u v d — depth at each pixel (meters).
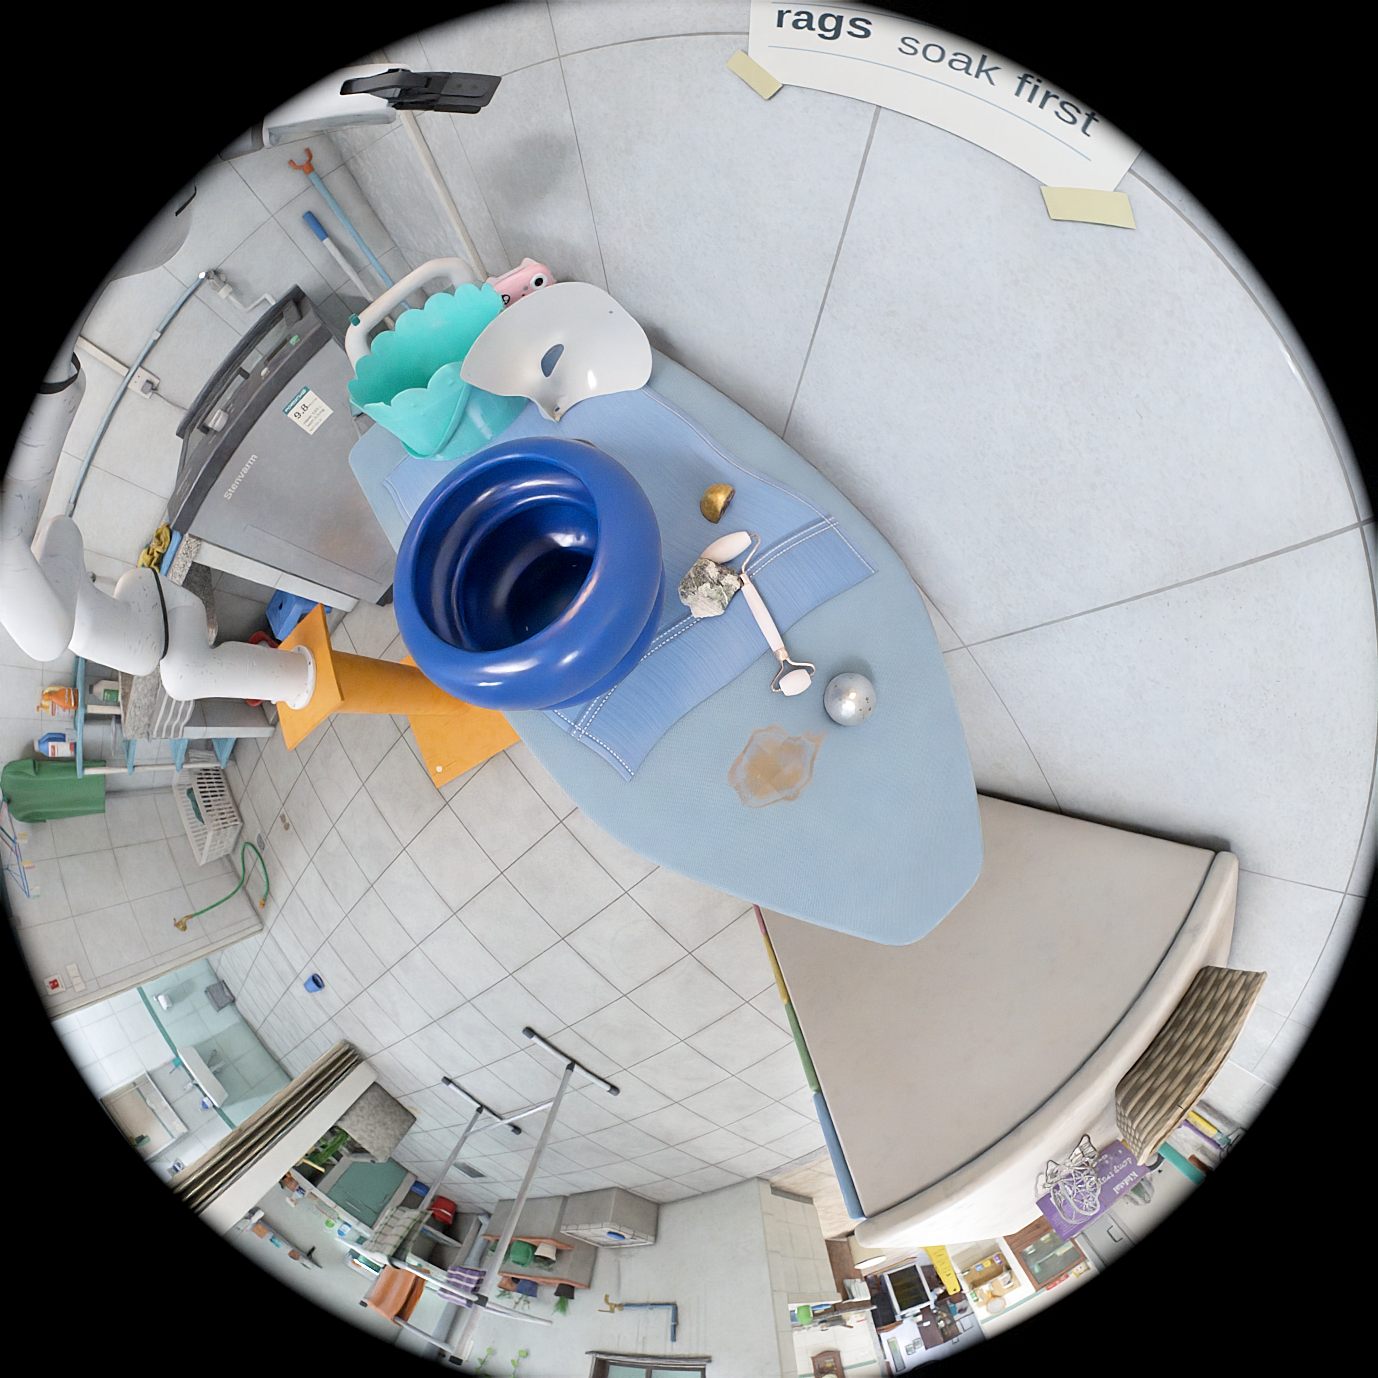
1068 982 0.175
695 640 0.326
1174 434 0.061
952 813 0.313
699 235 0.185
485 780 1.168
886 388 0.216
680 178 0.131
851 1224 0.908
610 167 0.136
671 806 0.321
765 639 0.324
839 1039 0.328
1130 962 0.132
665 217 0.179
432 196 0.225
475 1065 1.096
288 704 0.532
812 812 0.318
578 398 0.338
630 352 0.304
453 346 0.313
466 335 0.304
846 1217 0.925
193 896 0.804
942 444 0.217
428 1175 1.008
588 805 0.323
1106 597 0.168
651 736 0.322
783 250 0.161
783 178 0.101
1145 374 0.056
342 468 0.662
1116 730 0.212
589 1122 1.067
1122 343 0.055
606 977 1.119
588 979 1.119
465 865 1.153
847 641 0.325
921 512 0.289
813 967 0.484
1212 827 0.116
